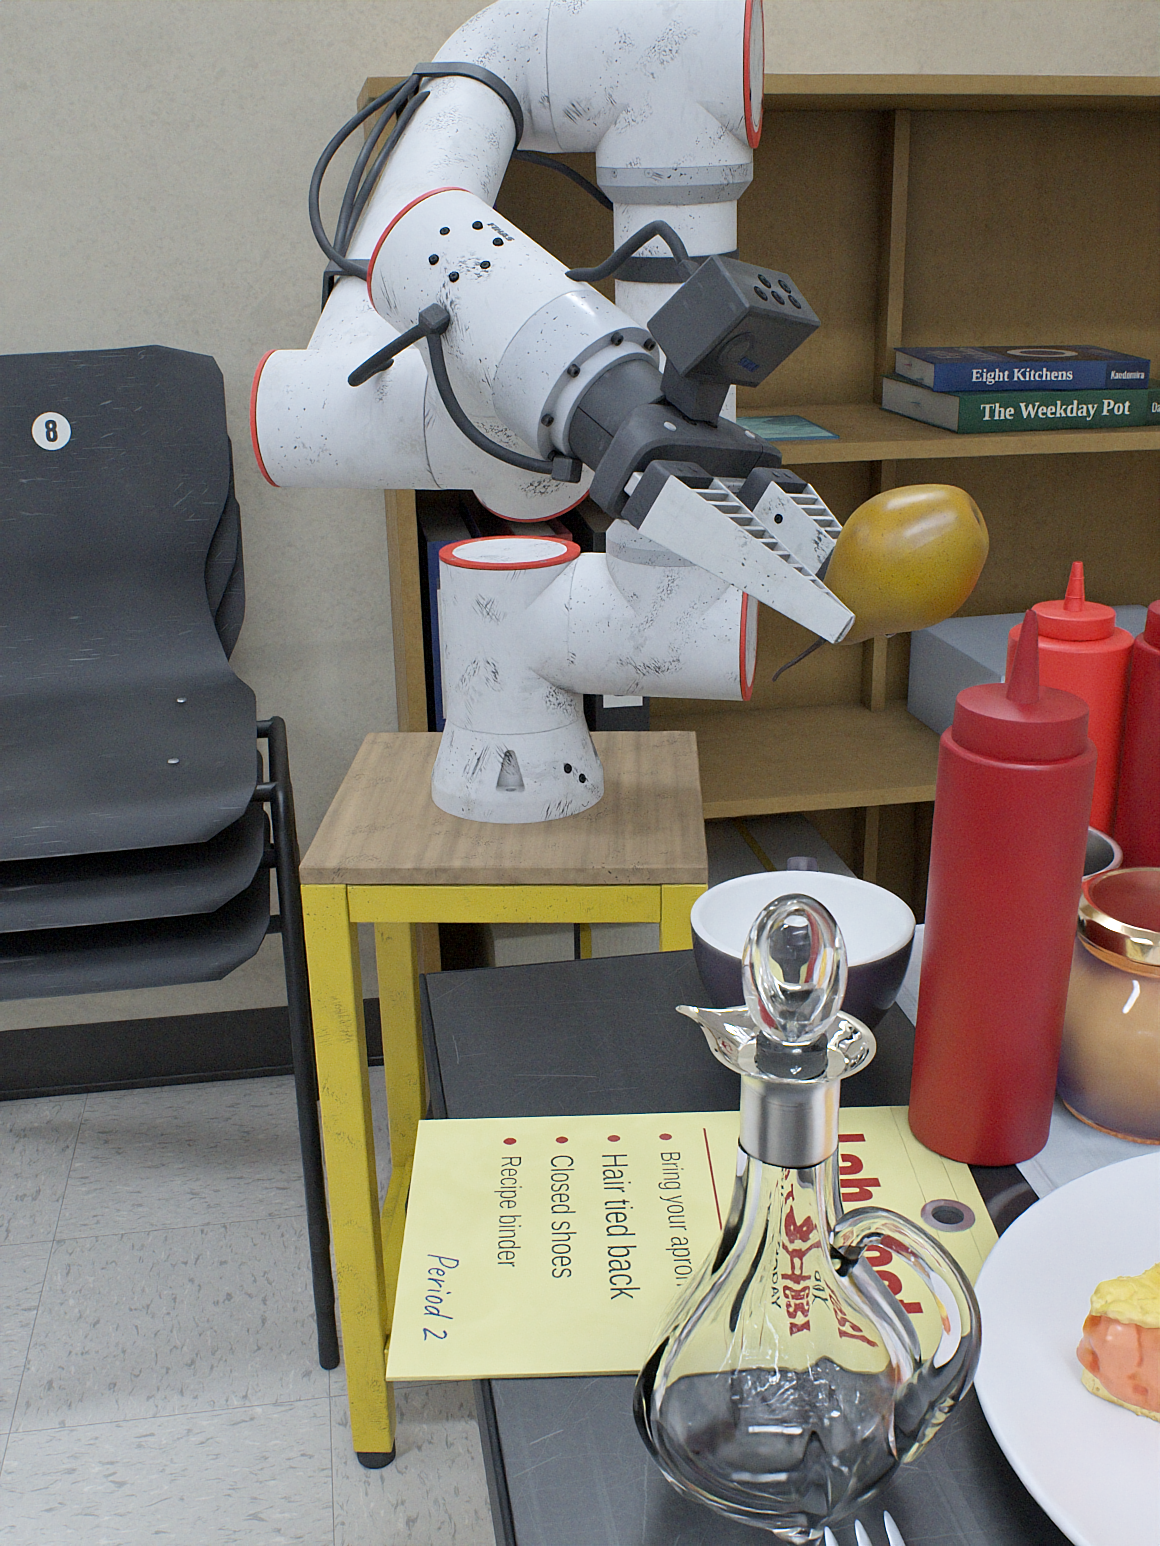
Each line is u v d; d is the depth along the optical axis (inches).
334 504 73.34
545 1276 21.19
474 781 51.41
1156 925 22.98
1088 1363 18.19
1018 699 21.72
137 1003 80.20
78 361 67.40
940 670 74.31
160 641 68.83
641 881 48.13
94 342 69.19
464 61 42.72
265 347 70.47
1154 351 76.45
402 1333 20.15
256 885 61.72
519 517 36.09
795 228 71.70
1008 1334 19.07
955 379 65.50
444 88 41.98
